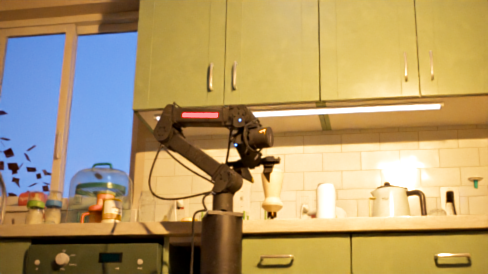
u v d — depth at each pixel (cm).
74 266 252.4
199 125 241.6
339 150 310.5
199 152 235.6
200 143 322.3
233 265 220.0
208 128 314.8
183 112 242.0
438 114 294.2
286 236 245.1
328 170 308.7
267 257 240.7
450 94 276.2
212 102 292.0
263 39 296.6
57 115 351.5
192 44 301.5
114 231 253.6
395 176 303.0
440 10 287.1
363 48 287.9
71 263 252.9
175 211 305.5
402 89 279.9
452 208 294.9
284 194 309.0
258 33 297.7
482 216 233.6
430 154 303.2
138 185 321.9
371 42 288.1
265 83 290.7
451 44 282.1
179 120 241.5
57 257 252.1
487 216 233.3
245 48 296.8
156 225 251.6
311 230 241.9
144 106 296.6
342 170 307.7
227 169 230.6
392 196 278.9
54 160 344.7
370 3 293.1
